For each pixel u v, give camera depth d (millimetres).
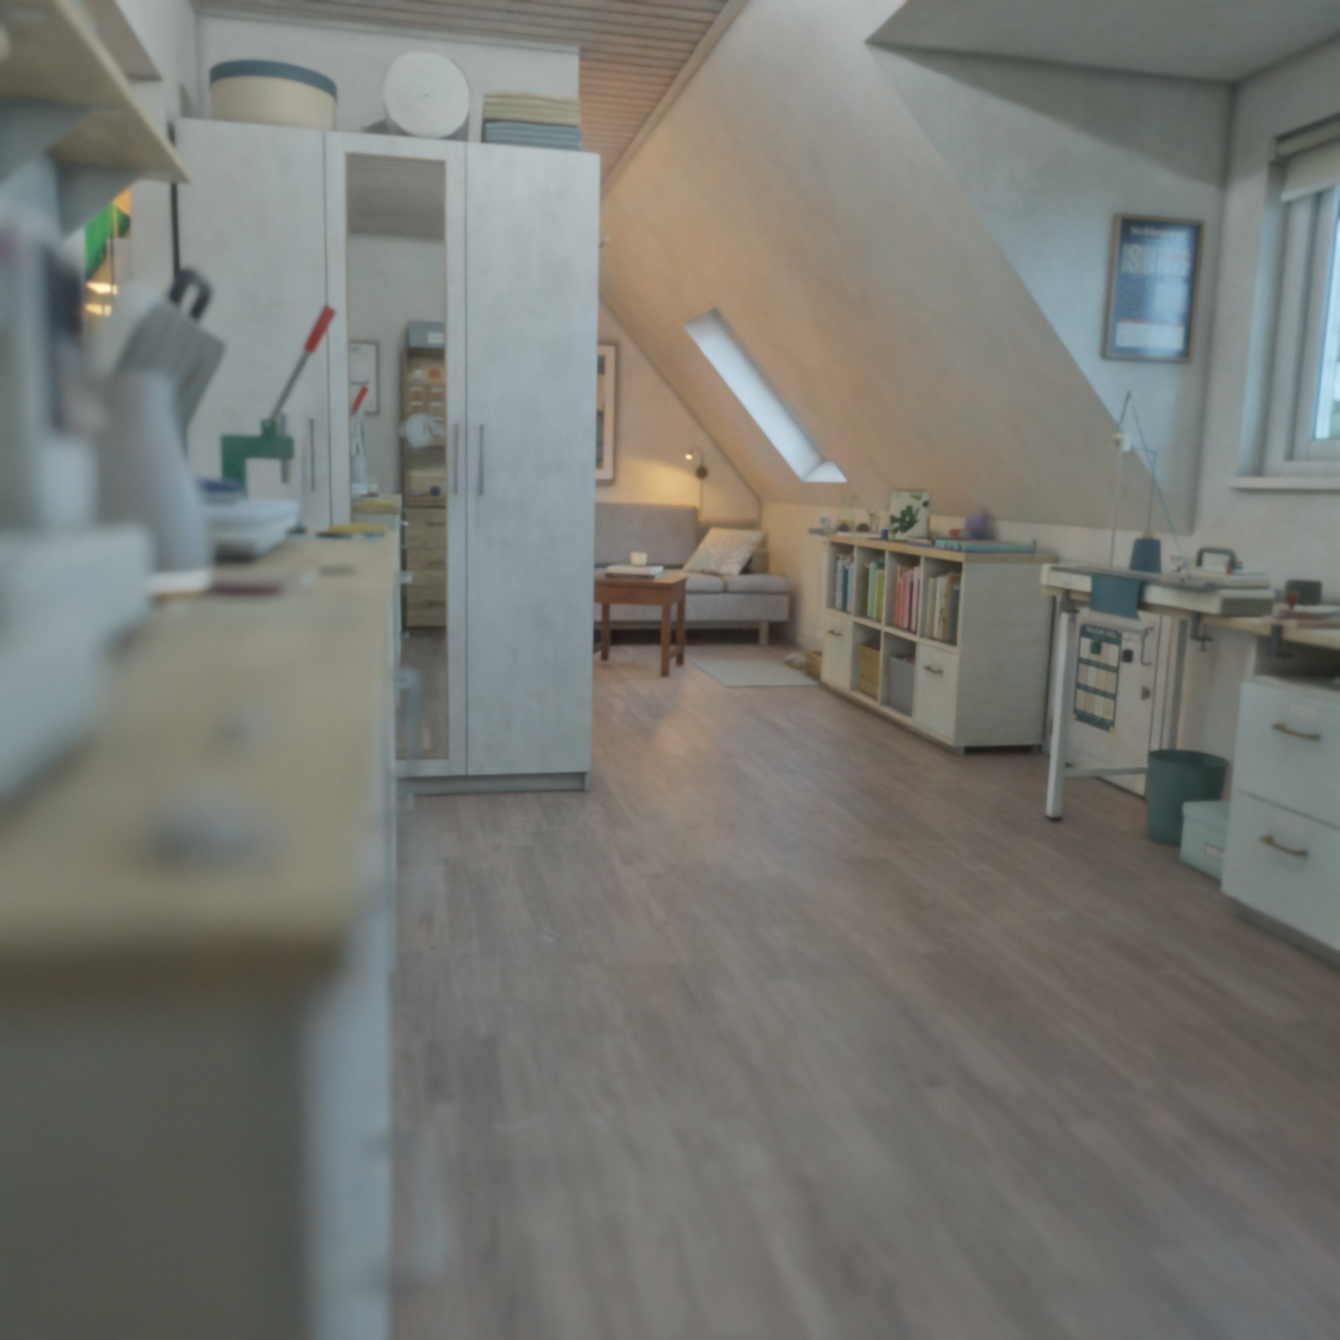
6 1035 343
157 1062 354
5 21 1543
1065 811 3832
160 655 834
